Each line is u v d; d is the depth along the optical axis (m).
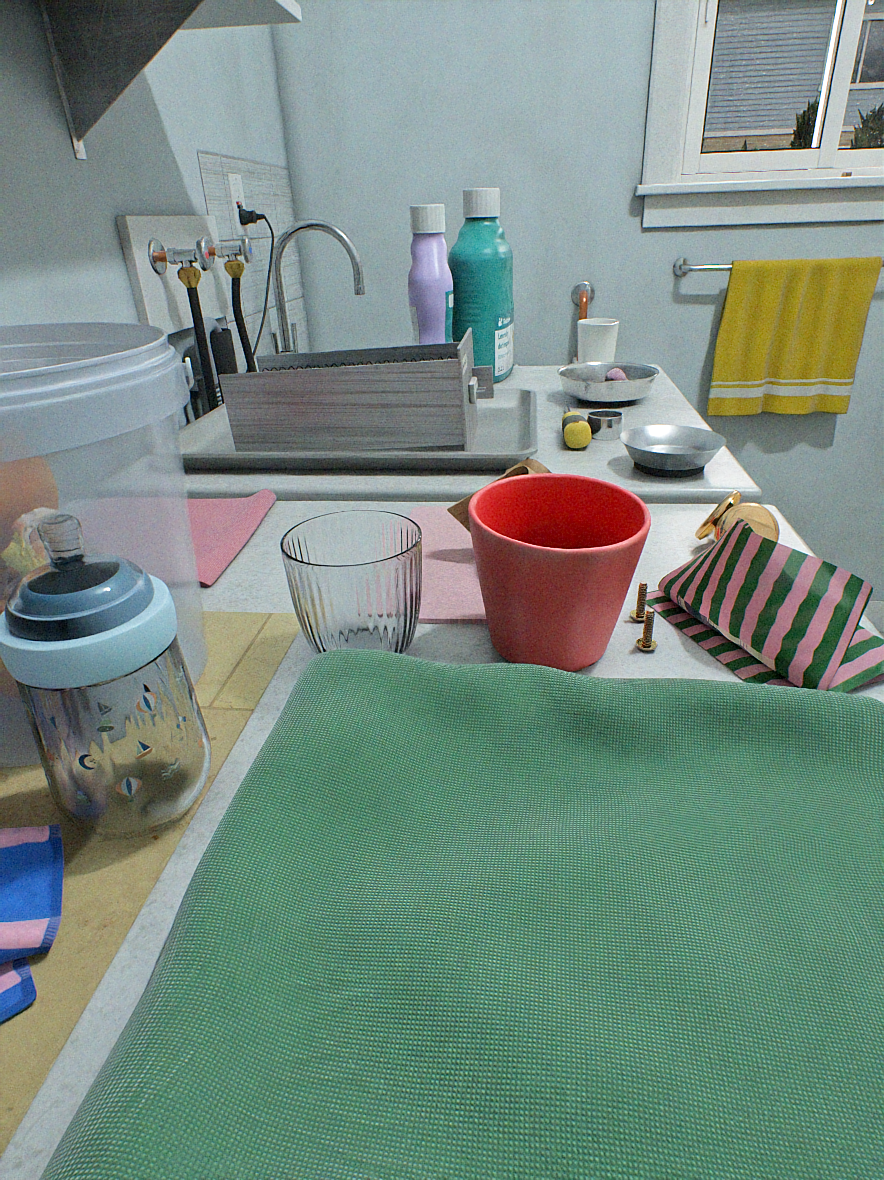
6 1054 0.243
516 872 0.280
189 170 1.297
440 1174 0.195
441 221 1.017
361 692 0.353
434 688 0.355
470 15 1.632
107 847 0.323
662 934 0.256
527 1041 0.222
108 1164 0.183
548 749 0.337
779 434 2.005
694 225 1.773
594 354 1.215
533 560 0.380
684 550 0.588
